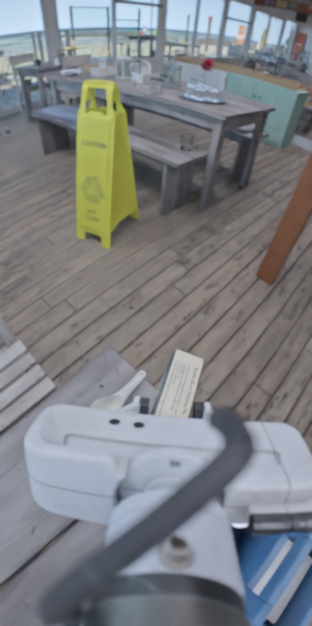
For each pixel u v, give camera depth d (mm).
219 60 3803
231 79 2886
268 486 132
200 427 189
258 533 118
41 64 2909
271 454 162
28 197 2114
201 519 98
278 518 121
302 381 1290
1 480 355
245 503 134
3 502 338
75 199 2094
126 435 175
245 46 6111
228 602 67
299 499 132
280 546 236
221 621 59
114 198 1569
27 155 2636
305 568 274
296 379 1296
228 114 1446
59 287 1556
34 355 1305
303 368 1332
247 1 4950
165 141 1807
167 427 188
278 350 1387
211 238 1873
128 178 1593
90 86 1118
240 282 1648
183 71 3216
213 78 3026
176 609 61
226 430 52
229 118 1448
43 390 745
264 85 2679
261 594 186
